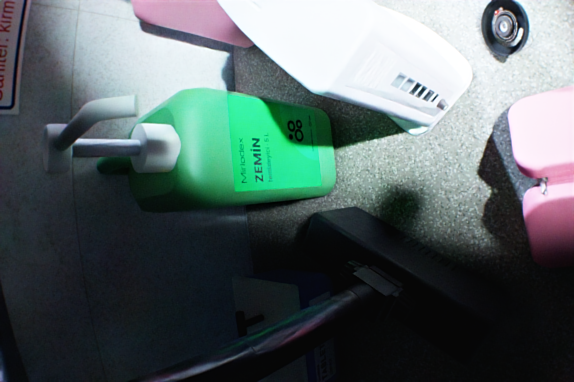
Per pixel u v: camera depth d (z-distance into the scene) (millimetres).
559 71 271
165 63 506
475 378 349
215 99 321
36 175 354
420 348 400
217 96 326
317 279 467
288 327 214
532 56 288
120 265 435
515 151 264
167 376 149
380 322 439
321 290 461
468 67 332
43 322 343
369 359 454
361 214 425
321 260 382
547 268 295
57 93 376
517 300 317
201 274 537
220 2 276
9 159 327
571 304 276
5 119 323
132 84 463
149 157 285
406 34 217
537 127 260
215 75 583
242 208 613
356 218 406
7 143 325
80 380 366
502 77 313
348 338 477
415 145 391
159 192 339
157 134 290
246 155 345
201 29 474
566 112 245
